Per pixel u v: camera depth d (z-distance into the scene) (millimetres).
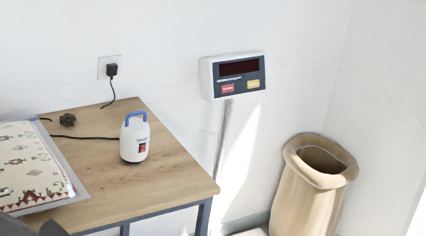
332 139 2759
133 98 2188
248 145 2630
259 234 2759
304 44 2464
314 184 2483
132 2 1988
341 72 2619
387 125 2446
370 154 2565
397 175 2451
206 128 2458
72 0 1881
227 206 2784
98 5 1934
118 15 1990
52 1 1850
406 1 2222
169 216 2635
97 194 1745
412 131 2335
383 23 2349
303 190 2563
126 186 1787
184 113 2359
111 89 2138
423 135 2289
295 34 2411
